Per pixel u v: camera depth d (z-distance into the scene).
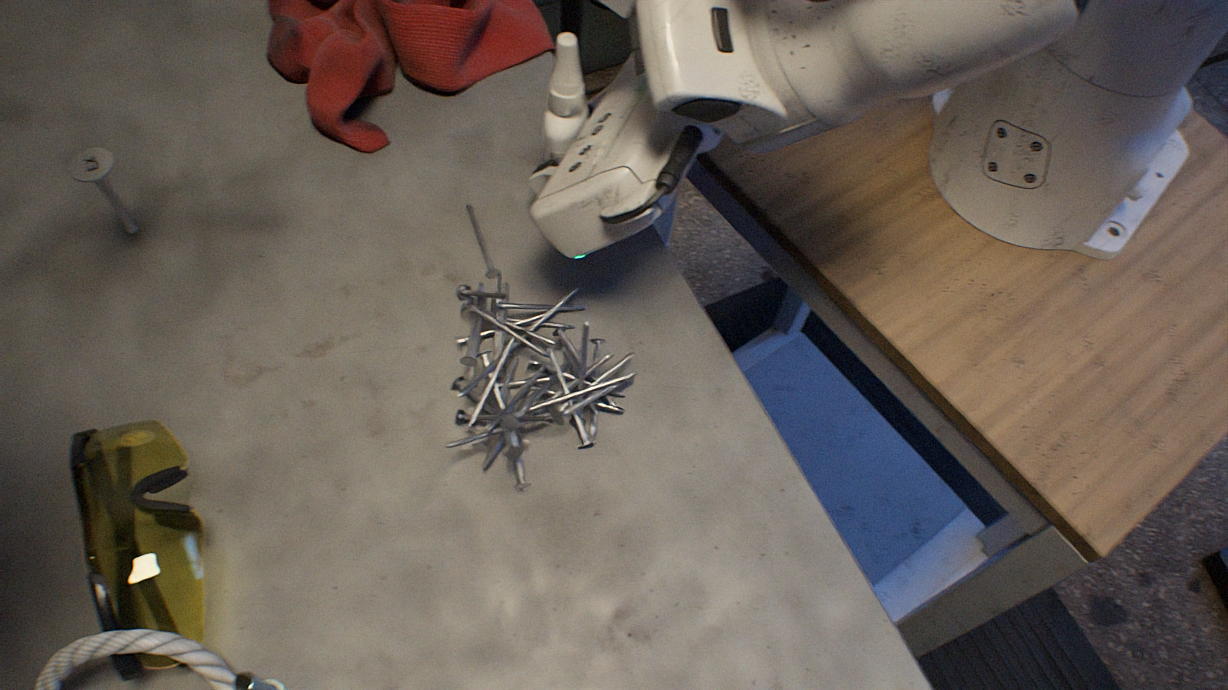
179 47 0.636
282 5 0.650
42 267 0.542
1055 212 0.642
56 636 0.442
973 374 0.612
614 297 0.564
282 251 0.561
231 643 0.448
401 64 0.628
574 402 0.516
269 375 0.520
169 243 0.557
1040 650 1.377
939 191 0.688
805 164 0.691
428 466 0.501
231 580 0.463
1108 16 0.520
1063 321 0.639
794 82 0.425
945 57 0.389
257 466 0.493
